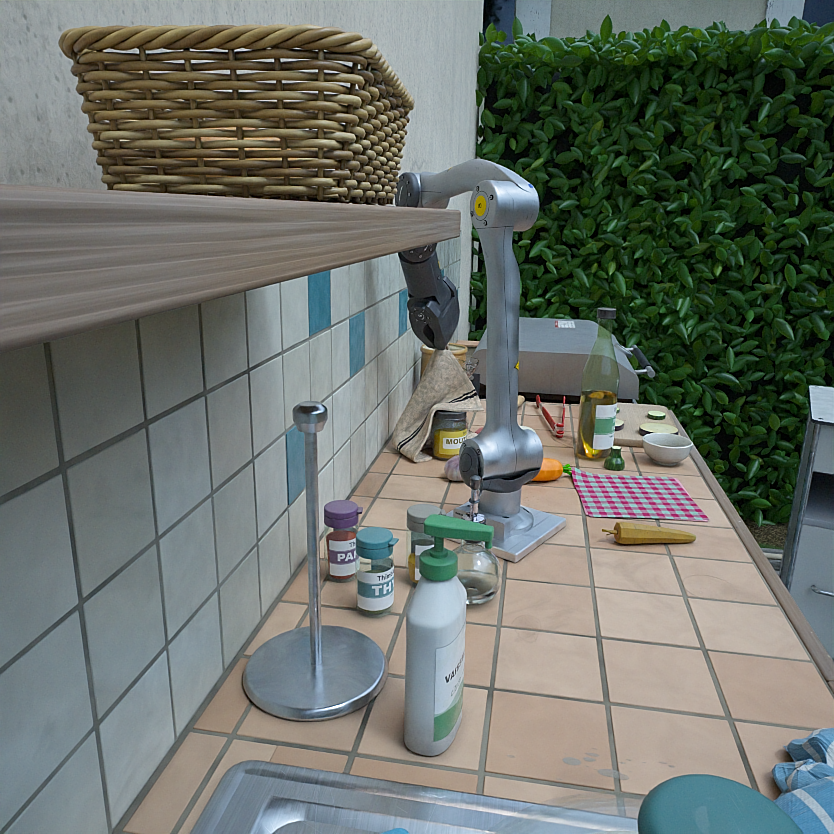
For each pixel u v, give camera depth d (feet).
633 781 1.936
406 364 5.286
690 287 9.953
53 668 1.479
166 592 1.930
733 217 9.653
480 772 1.964
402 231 1.334
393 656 2.463
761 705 2.249
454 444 4.366
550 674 2.381
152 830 1.758
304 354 2.947
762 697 2.287
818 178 9.415
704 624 2.692
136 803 1.841
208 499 2.152
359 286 3.764
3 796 1.357
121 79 1.190
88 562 1.574
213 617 2.236
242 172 1.237
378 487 3.971
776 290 9.831
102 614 1.640
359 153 1.330
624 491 3.952
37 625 1.421
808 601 6.192
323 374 3.229
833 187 9.382
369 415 4.212
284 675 2.283
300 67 1.152
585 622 2.689
